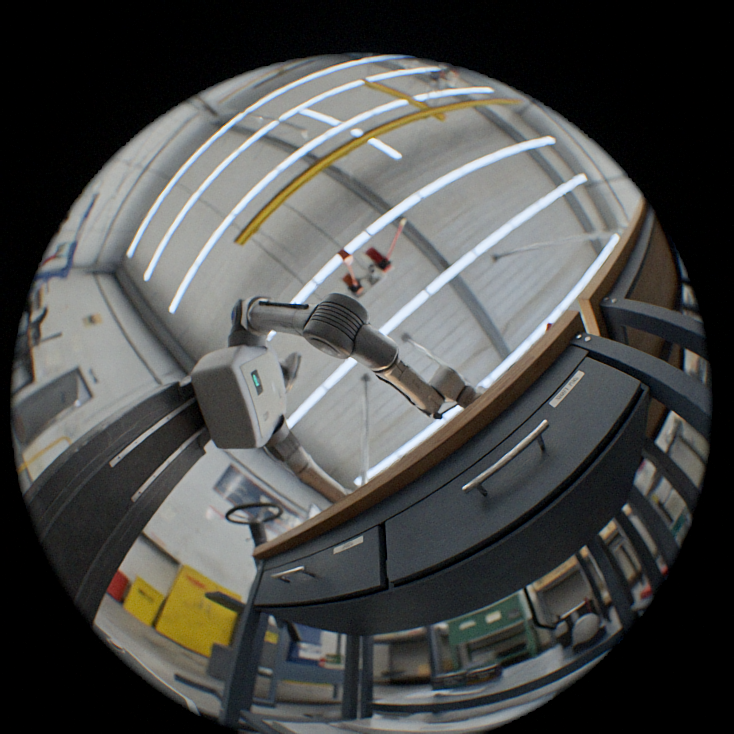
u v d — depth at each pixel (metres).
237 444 0.561
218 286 3.536
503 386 0.357
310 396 4.076
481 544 0.230
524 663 0.261
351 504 0.467
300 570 0.379
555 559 0.285
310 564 0.438
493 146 1.820
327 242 3.270
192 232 2.924
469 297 3.274
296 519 4.100
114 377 2.306
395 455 4.493
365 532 0.408
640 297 0.203
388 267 2.040
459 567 0.235
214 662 0.498
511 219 2.751
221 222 2.928
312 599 0.335
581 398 0.225
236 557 2.559
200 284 3.482
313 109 1.556
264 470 4.385
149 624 0.614
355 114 1.725
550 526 0.210
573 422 0.219
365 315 0.384
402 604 0.307
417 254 3.320
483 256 3.214
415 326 3.874
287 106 1.373
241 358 0.524
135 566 1.162
